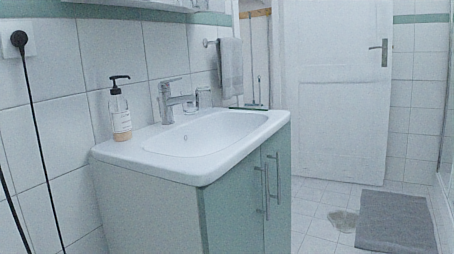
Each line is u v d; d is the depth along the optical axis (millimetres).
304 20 2041
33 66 619
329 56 2017
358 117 2018
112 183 721
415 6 1759
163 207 615
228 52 1259
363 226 1598
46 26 637
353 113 2029
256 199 768
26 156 617
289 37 2125
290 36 2120
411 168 2018
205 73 1254
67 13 683
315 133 2209
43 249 657
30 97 591
